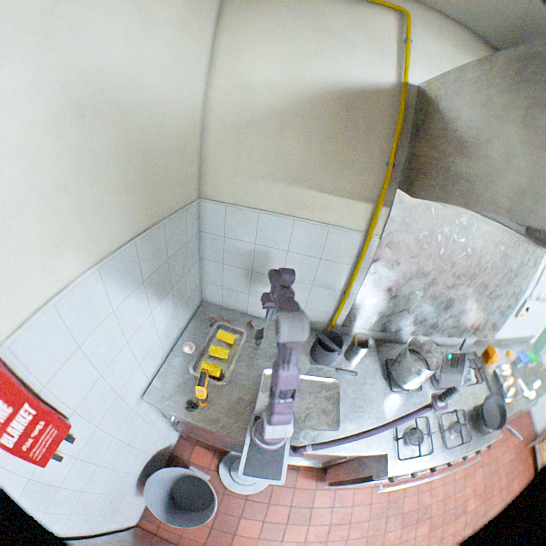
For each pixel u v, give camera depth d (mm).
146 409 646
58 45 152
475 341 883
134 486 422
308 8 499
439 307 854
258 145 775
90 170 350
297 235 885
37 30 92
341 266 896
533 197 134
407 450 450
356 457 604
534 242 487
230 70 669
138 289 593
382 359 927
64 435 195
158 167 591
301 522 485
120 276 503
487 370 675
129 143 444
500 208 214
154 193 604
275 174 807
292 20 536
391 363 898
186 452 912
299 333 432
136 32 304
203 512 476
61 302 306
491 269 692
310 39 560
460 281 769
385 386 775
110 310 469
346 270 899
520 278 635
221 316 1098
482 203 265
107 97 325
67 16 127
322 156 739
